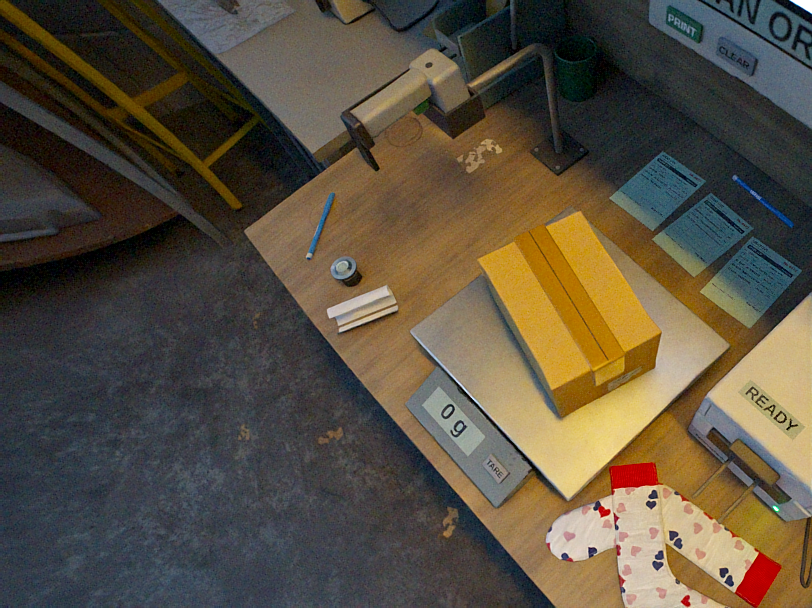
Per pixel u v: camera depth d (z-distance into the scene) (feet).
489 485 2.409
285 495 5.422
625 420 2.385
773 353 2.096
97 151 5.133
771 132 2.710
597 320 2.107
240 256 6.436
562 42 3.072
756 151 2.893
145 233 6.570
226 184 6.837
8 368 5.936
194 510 5.368
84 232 5.771
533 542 2.409
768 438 1.982
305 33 3.580
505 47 3.006
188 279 6.338
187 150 5.880
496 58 3.046
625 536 2.357
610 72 3.380
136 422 5.710
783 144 2.708
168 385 5.857
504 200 3.043
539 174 3.102
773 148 2.782
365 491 5.432
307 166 6.080
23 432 5.693
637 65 3.101
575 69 3.039
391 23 3.537
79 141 5.059
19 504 5.446
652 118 3.237
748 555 2.353
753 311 2.780
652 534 2.360
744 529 2.417
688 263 2.882
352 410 5.728
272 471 5.508
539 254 2.212
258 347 6.000
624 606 2.314
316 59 3.498
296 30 3.587
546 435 2.367
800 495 2.049
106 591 5.134
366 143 2.072
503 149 3.170
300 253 2.950
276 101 3.371
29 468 5.563
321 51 3.524
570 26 3.277
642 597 2.298
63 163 6.049
